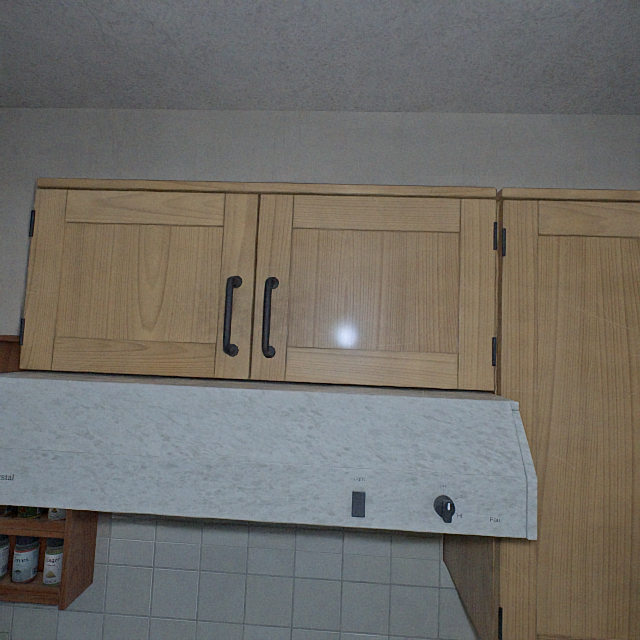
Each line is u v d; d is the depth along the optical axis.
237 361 0.650
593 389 0.628
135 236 0.681
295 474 0.496
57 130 1.040
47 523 0.862
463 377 0.632
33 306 0.674
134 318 0.671
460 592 0.781
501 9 0.688
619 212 0.639
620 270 0.639
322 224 0.661
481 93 0.915
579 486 0.618
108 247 0.682
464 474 0.488
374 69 0.850
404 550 0.918
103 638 0.936
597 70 0.826
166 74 0.894
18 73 0.912
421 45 0.778
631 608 0.602
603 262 0.641
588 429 0.624
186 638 0.927
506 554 0.609
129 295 0.674
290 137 1.009
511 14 0.698
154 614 0.935
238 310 0.656
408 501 0.487
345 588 0.919
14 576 0.885
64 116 1.042
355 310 0.654
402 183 0.987
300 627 0.917
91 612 0.942
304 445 0.512
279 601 0.923
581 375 0.630
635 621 0.600
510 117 0.986
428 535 0.919
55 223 0.682
